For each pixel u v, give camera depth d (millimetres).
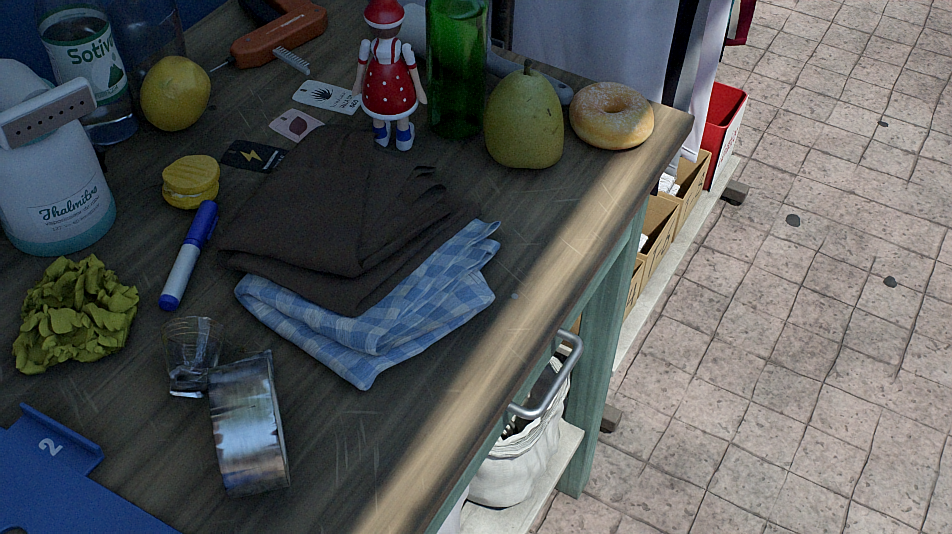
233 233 824
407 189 881
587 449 1429
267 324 797
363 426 740
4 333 795
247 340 794
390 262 807
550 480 1341
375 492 702
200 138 968
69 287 815
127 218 889
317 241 804
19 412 743
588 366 1290
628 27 1140
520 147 911
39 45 1052
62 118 734
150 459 717
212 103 1007
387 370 777
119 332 782
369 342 745
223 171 935
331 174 887
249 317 811
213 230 877
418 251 832
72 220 833
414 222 849
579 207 912
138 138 966
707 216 1821
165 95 924
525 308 824
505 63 1008
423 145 969
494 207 909
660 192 1694
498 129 912
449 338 800
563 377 877
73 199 821
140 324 804
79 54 874
